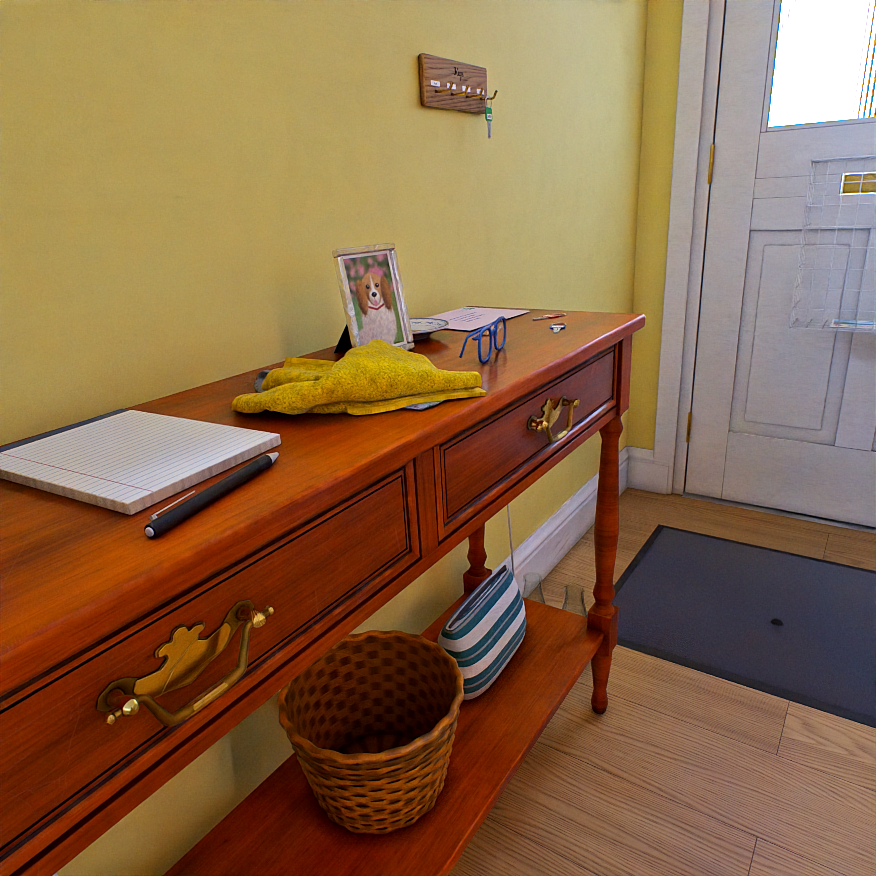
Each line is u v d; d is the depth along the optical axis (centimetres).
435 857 82.4
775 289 187.1
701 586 169.0
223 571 44.6
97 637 35.0
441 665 94.4
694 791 112.7
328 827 87.2
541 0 133.5
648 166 194.6
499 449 75.2
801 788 112.1
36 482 49.5
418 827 86.5
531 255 146.8
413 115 105.6
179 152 73.1
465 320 106.8
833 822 105.9
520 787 115.3
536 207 145.3
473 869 101.7
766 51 170.8
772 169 178.2
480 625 108.2
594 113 163.3
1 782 34.2
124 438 57.1
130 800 40.8
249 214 82.2
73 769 37.4
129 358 71.9
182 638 42.1
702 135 184.3
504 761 95.8
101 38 64.5
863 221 170.7
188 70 72.5
